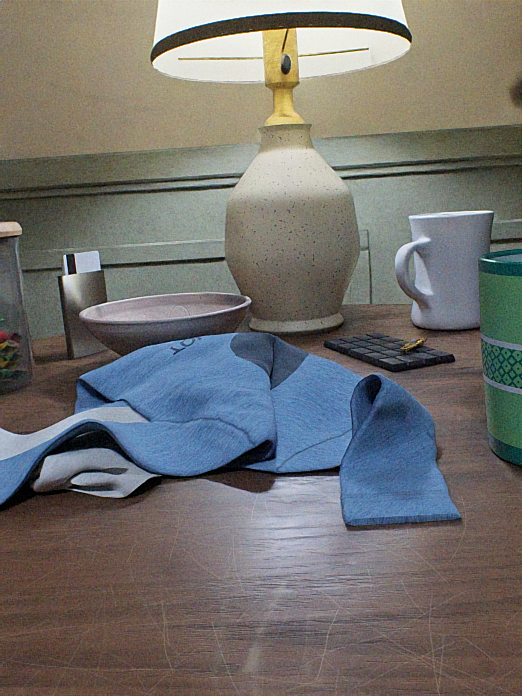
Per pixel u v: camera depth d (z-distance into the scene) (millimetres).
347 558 286
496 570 270
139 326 565
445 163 1000
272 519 325
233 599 262
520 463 363
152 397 470
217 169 1001
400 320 799
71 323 700
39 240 1045
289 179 710
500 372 360
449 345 657
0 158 1020
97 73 992
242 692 212
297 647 231
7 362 588
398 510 317
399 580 267
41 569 293
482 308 370
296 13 603
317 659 225
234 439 385
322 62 854
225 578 277
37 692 218
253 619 249
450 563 277
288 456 392
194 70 823
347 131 1001
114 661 231
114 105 1001
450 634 233
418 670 217
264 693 211
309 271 717
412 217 724
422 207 1022
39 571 292
